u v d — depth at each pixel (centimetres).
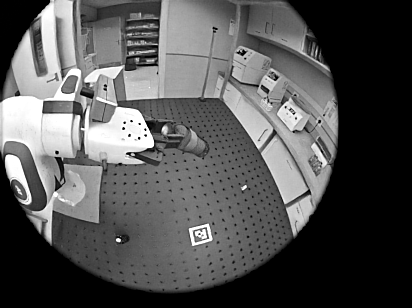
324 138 43.2
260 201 43.1
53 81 83.5
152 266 22.7
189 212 43.4
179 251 29.2
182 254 28.0
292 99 63.0
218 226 37.2
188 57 126.4
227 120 91.6
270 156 75.5
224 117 94.2
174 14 90.2
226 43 117.2
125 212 41.2
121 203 44.1
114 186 49.8
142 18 297.9
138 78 328.4
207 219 40.4
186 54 123.6
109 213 39.3
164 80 140.6
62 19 57.8
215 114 96.2
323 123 45.1
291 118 60.9
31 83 70.6
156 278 17.5
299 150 48.4
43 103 9.2
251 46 119.3
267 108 79.4
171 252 28.8
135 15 287.5
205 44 117.2
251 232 31.2
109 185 49.7
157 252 28.5
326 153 30.4
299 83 72.1
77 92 14.2
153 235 35.4
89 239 26.6
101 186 48.5
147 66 419.6
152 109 95.9
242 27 100.9
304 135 59.9
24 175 5.6
